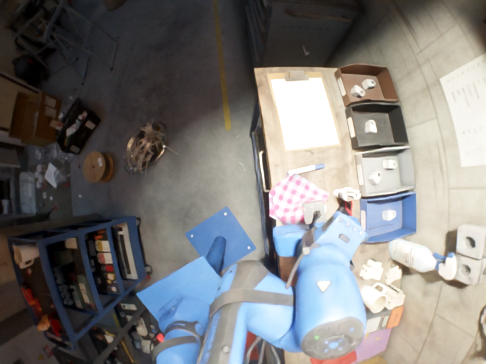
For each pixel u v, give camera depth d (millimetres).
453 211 324
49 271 446
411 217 487
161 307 498
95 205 1341
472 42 147
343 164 547
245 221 1335
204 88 1377
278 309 187
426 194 433
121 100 1378
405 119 485
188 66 1387
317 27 620
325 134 548
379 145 482
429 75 334
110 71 1394
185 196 1343
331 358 118
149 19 1419
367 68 509
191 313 431
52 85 1399
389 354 477
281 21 596
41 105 1117
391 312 479
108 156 1350
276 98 553
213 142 1359
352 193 435
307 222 300
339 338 115
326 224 257
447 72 267
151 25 1415
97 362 472
